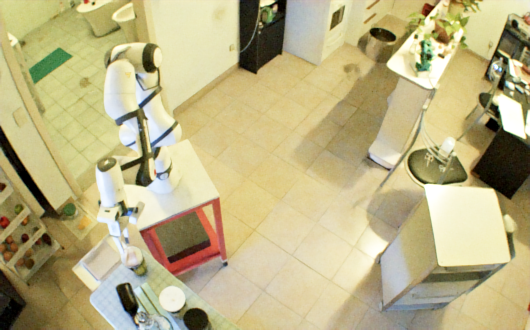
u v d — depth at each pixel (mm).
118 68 1079
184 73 2903
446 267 1457
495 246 1451
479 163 2701
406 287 1743
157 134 1358
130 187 1645
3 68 1492
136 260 1246
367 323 2077
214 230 2453
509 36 3171
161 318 1103
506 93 2415
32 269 2045
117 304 1280
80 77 3427
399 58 2281
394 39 3607
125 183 1168
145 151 1145
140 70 1173
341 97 3319
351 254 2373
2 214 1810
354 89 3401
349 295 2195
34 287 2072
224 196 2622
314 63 3588
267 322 2080
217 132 2996
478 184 2760
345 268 2310
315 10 3139
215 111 3145
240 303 2149
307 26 3323
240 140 2951
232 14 2986
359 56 3750
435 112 3273
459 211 1572
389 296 1985
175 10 2417
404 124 2594
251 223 2497
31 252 2122
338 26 3471
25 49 3847
